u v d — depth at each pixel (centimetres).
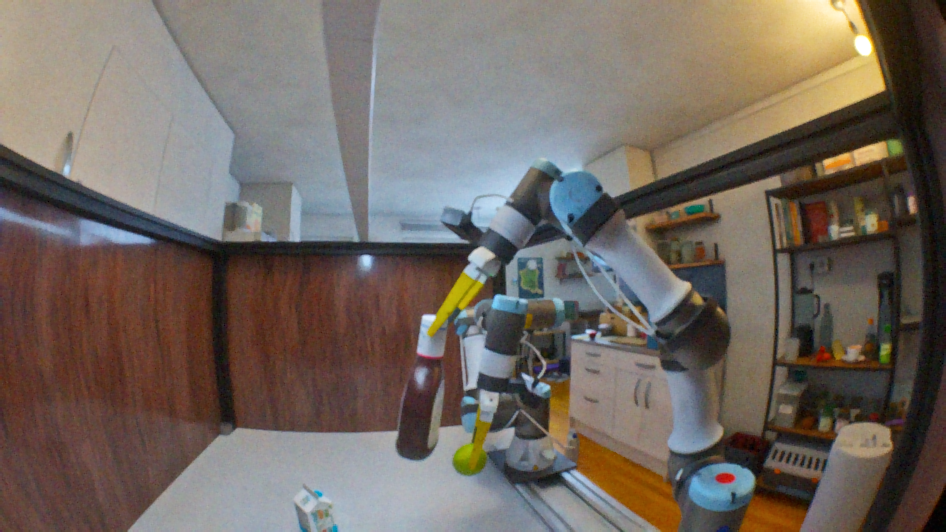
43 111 34.7
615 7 105.0
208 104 153.7
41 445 14.8
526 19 120.3
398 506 62.0
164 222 60.0
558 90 177.0
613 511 48.4
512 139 248.3
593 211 33.8
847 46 58.3
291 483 66.2
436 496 66.8
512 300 56.7
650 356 190.1
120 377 42.2
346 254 108.9
